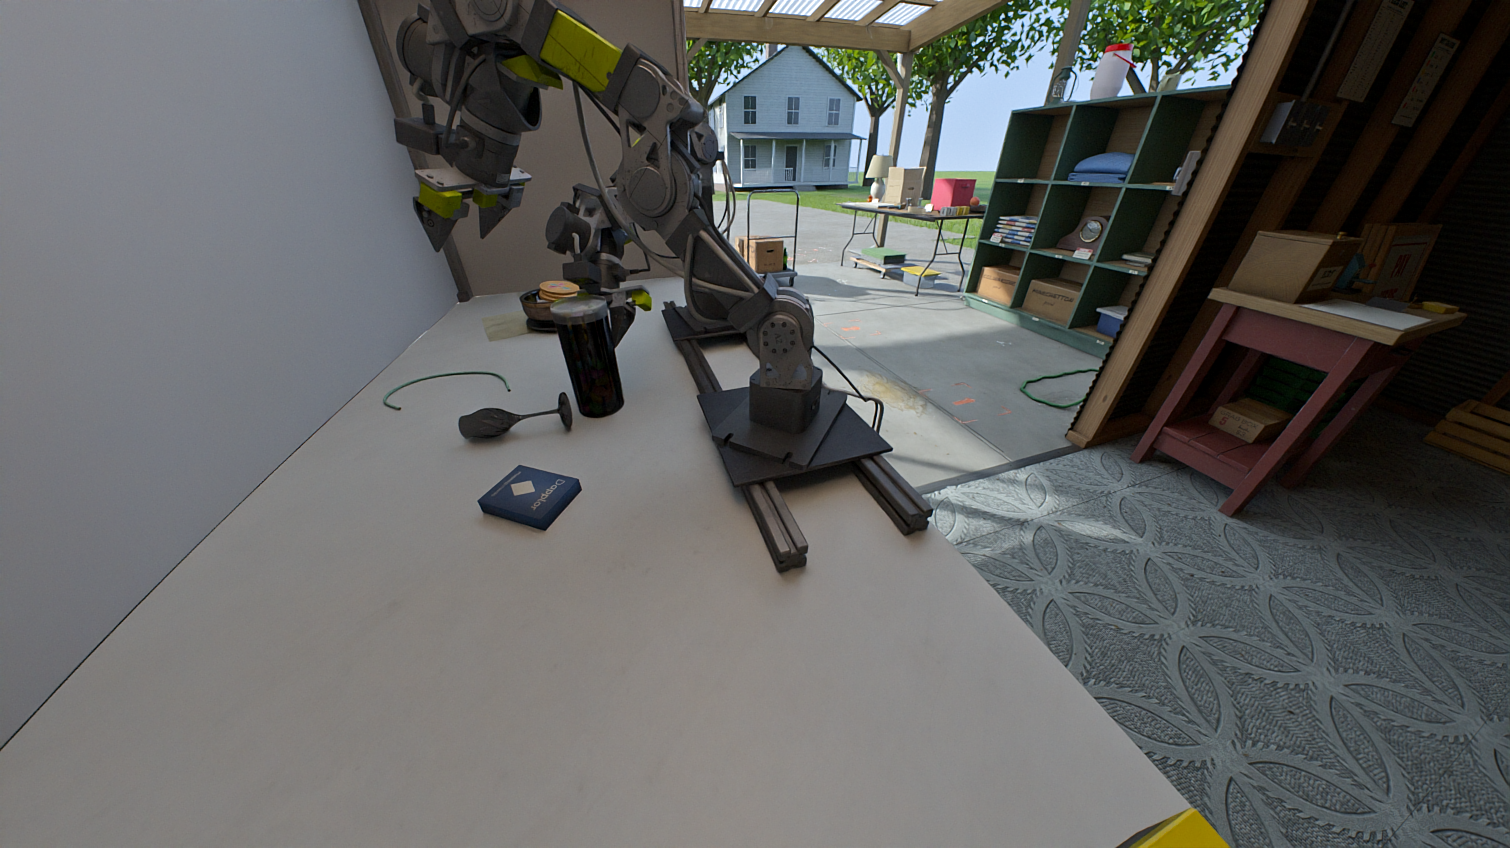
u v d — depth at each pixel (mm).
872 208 4092
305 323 594
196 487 402
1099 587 1139
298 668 289
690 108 343
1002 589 1151
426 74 358
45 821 198
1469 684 812
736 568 367
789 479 471
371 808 220
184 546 379
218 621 319
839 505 433
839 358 2605
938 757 240
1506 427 1406
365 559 379
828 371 2442
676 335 794
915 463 1666
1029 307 2999
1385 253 1484
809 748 247
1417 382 1815
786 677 285
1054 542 1288
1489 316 1573
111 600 310
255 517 428
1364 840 625
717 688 280
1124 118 2451
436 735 254
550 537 403
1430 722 763
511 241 1203
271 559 378
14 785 210
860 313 3399
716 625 320
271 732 251
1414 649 900
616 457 516
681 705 271
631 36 1041
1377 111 1304
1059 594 1127
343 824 213
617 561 376
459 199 379
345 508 441
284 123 597
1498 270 1528
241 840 203
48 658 262
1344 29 1099
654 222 390
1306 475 1425
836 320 3255
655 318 1003
